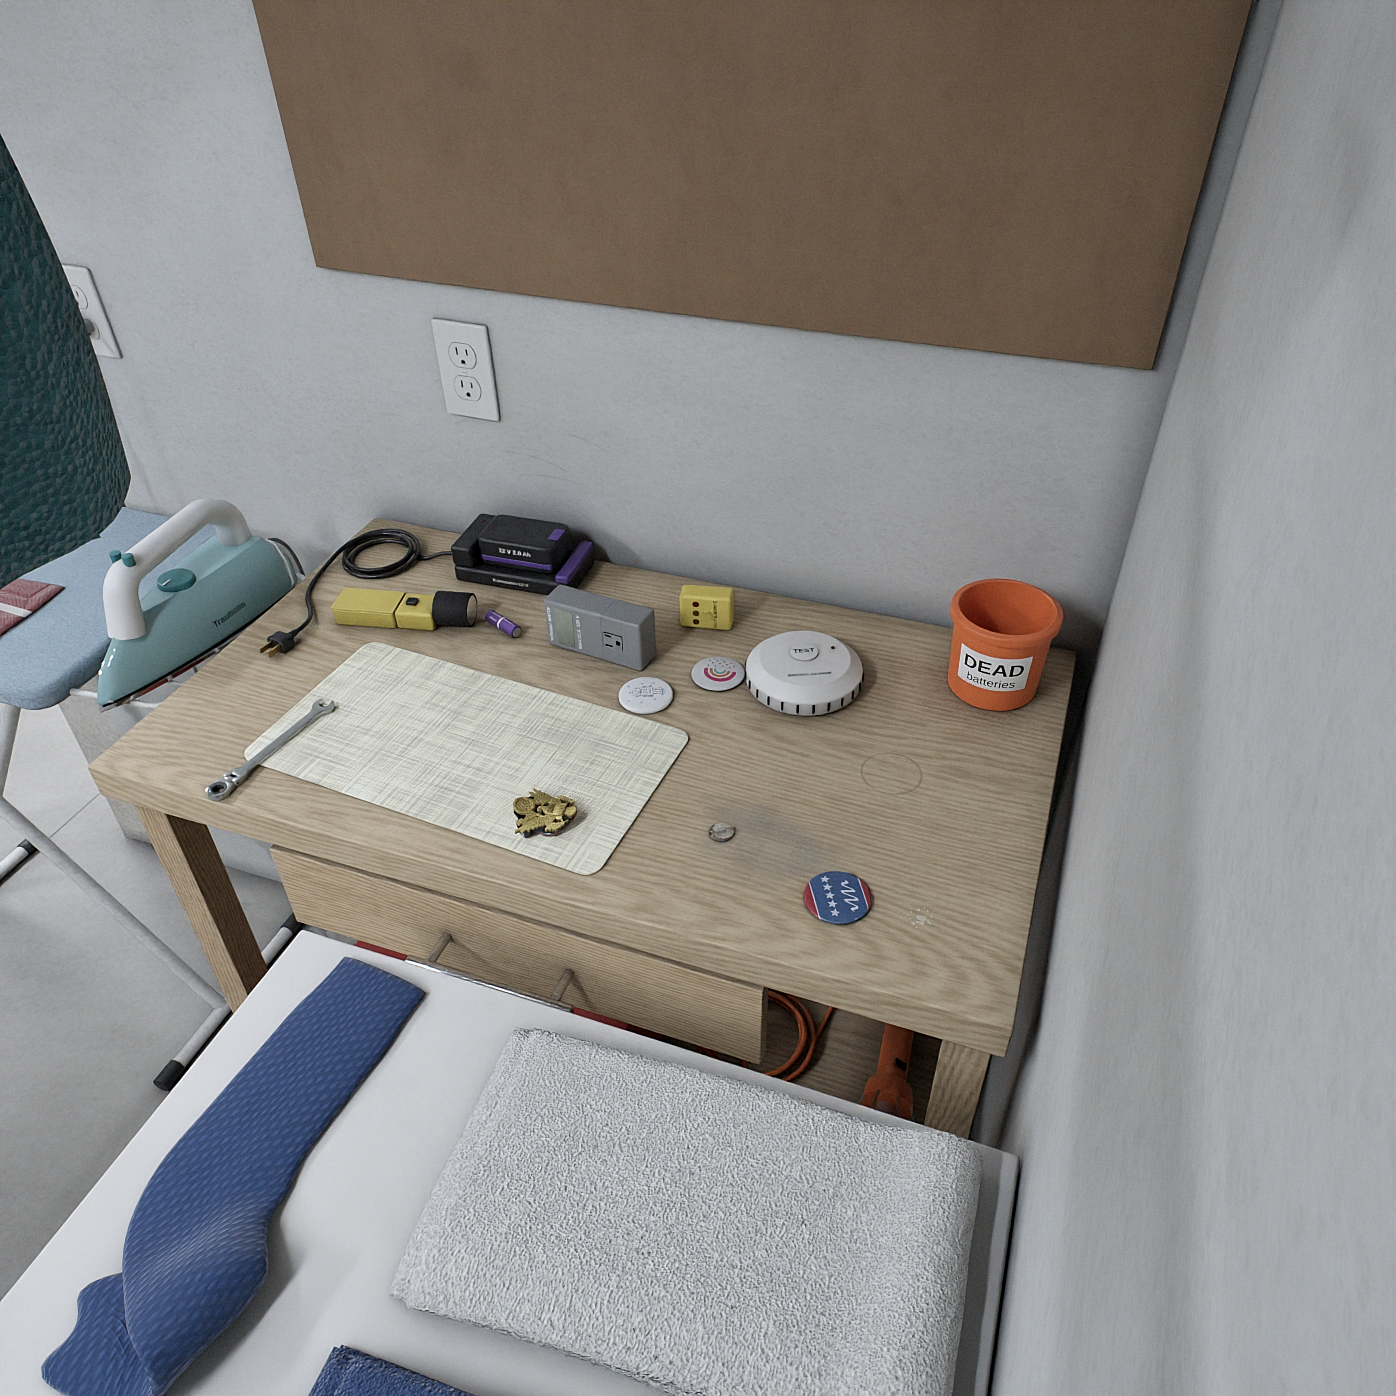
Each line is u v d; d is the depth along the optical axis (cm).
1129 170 92.8
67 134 128.1
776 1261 70.7
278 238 126.7
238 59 115.3
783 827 102.3
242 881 216.9
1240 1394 22.3
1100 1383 35.9
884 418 114.4
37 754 246.2
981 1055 92.2
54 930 208.6
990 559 120.2
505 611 129.6
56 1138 176.9
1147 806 53.8
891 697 116.6
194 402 146.6
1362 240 35.1
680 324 115.9
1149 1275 32.2
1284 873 27.1
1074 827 97.6
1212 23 85.3
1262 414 46.4
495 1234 71.9
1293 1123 22.5
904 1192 73.1
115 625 120.9
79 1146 175.8
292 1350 69.2
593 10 99.6
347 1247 73.8
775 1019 158.8
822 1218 72.7
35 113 127.9
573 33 101.3
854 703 115.9
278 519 154.7
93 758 212.0
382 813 104.4
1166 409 102.0
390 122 112.5
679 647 123.8
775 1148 76.2
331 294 128.8
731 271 109.6
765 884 97.1
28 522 24.7
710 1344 67.1
